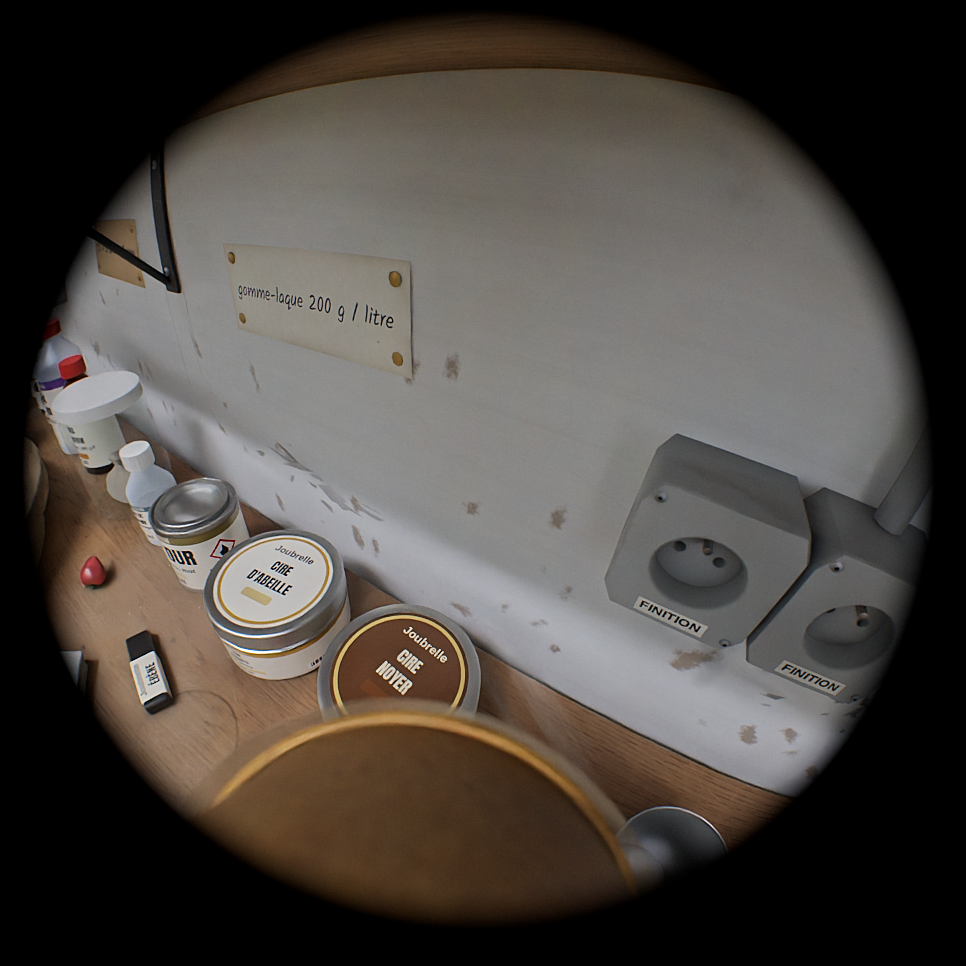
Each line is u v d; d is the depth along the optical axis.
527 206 0.174
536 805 0.052
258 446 0.402
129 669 0.270
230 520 0.327
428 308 0.225
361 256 0.229
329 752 0.058
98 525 0.381
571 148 0.153
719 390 0.170
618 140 0.144
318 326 0.274
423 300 0.224
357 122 0.190
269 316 0.296
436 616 0.281
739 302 0.151
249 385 0.358
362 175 0.204
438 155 0.180
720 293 0.153
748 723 0.251
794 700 0.223
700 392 0.175
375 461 0.316
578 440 0.218
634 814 0.236
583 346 0.192
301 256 0.252
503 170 0.170
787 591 0.151
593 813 0.065
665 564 0.188
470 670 0.252
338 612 0.297
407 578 0.375
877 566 0.125
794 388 0.154
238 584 0.283
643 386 0.187
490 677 0.311
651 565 0.178
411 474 0.301
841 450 0.154
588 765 0.262
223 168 0.250
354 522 0.375
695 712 0.271
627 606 0.193
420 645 0.262
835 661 0.153
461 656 0.259
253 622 0.260
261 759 0.067
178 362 0.414
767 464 0.174
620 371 0.189
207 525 0.306
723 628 0.171
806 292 0.136
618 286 0.172
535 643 0.324
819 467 0.162
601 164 0.151
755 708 0.242
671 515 0.159
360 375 0.278
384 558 0.379
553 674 0.333
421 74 0.163
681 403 0.182
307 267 0.254
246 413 0.384
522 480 0.250
